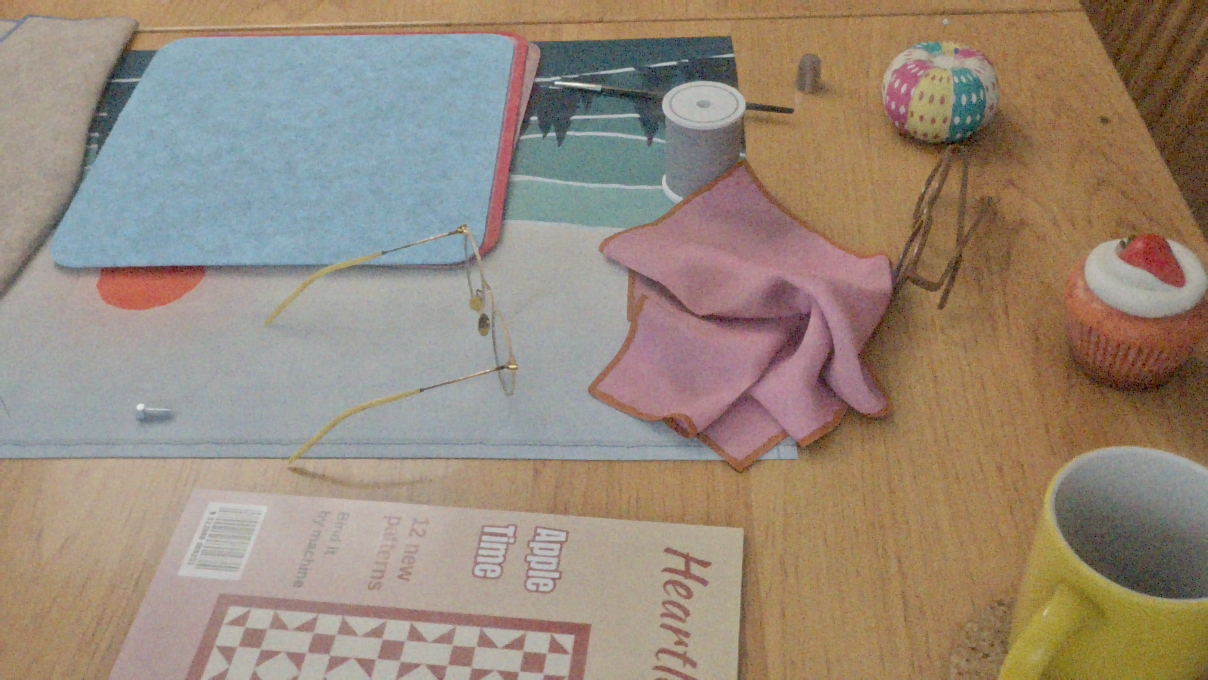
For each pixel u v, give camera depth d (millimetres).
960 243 744
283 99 914
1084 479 530
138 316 761
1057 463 654
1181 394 686
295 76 936
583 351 726
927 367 707
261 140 877
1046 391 691
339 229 802
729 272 757
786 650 580
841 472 655
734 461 660
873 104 898
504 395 702
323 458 675
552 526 630
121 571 626
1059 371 701
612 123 891
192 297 772
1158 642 484
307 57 955
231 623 595
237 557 623
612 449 671
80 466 677
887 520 631
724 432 675
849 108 896
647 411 686
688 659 572
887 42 958
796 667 573
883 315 739
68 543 640
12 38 999
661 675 567
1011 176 832
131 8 1040
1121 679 505
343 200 823
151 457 680
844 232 796
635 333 705
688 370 695
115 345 744
